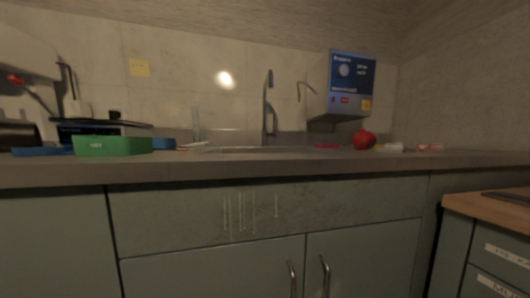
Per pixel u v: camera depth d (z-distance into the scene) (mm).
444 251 362
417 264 400
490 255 294
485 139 653
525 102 558
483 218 292
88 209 213
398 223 360
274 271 300
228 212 260
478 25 666
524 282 258
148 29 677
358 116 728
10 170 176
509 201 306
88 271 225
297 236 300
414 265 399
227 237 267
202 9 712
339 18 867
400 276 392
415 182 353
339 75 647
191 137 768
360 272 356
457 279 340
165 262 249
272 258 295
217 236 262
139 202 227
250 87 813
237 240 272
